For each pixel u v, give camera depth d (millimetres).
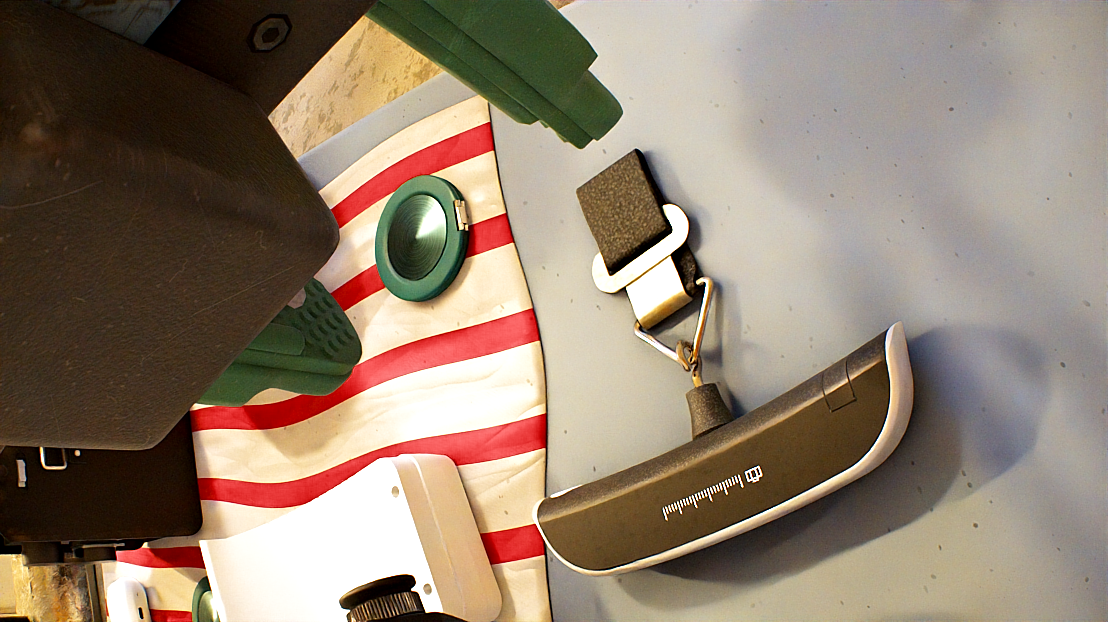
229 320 78
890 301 292
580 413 380
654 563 326
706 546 318
